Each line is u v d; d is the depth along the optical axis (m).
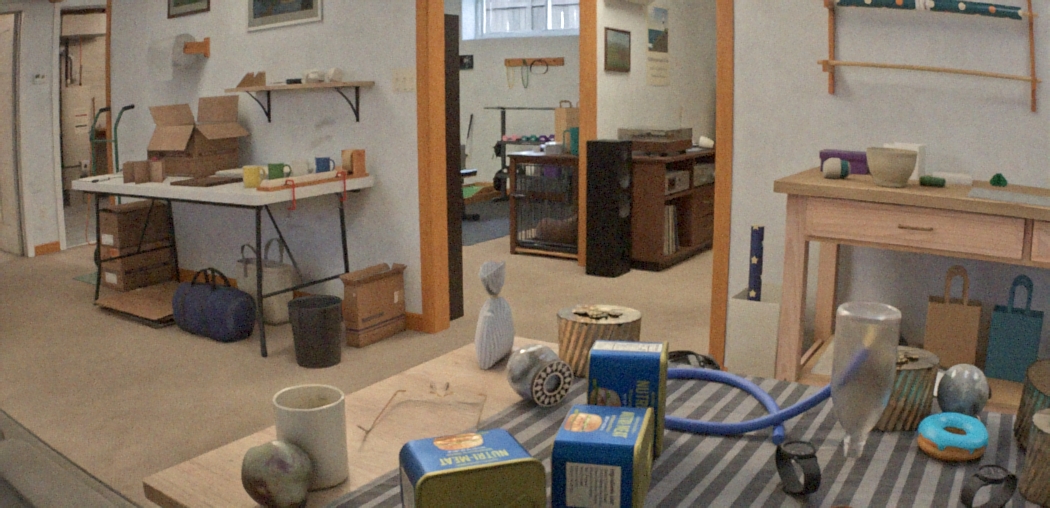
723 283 3.239
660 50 6.065
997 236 2.113
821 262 2.925
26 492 0.585
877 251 2.899
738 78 3.067
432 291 4.045
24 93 5.771
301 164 3.961
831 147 2.925
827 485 0.871
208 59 4.692
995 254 2.126
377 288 3.917
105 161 10.008
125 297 4.504
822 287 2.939
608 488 0.798
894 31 2.710
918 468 0.891
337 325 3.591
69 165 9.013
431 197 3.953
